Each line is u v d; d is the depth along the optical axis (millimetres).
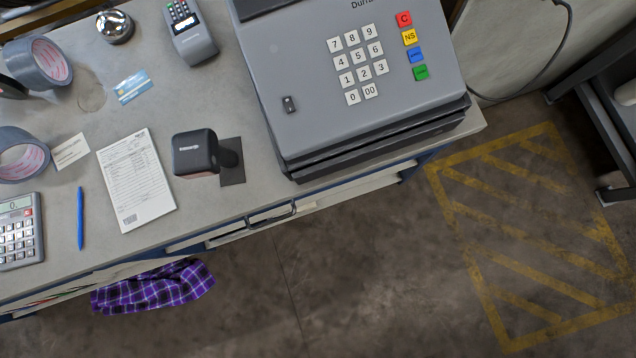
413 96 539
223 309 1557
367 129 557
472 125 656
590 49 1266
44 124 752
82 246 687
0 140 635
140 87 745
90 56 775
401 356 1445
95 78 762
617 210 1472
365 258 1538
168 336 1558
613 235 1454
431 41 530
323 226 1585
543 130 1571
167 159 706
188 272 1565
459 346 1430
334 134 545
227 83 727
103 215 696
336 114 541
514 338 1415
